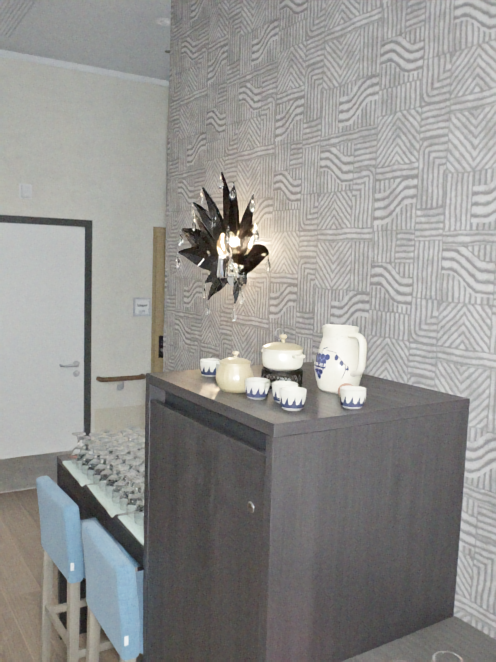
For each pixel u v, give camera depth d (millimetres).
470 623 1597
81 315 5011
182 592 1652
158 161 5230
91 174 4943
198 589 1574
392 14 1777
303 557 1344
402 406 1469
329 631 1407
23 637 2971
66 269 4912
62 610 2749
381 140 1830
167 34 4127
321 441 1339
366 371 1909
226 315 2609
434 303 1679
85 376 5064
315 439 1329
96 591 2105
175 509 1675
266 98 2324
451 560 1613
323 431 1339
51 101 4724
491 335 1530
